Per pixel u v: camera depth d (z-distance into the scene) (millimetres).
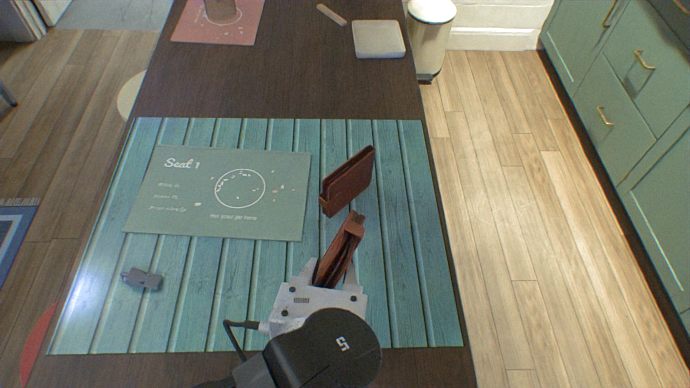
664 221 1640
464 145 2162
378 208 782
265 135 876
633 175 1793
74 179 1929
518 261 1784
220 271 695
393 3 1198
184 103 924
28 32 2446
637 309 1682
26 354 876
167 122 885
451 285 698
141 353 616
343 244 436
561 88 2462
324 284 441
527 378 1510
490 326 1615
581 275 1759
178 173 804
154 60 1004
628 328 1635
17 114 2149
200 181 796
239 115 910
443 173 2047
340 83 986
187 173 805
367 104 948
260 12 1134
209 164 820
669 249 1616
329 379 265
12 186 1891
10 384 1424
